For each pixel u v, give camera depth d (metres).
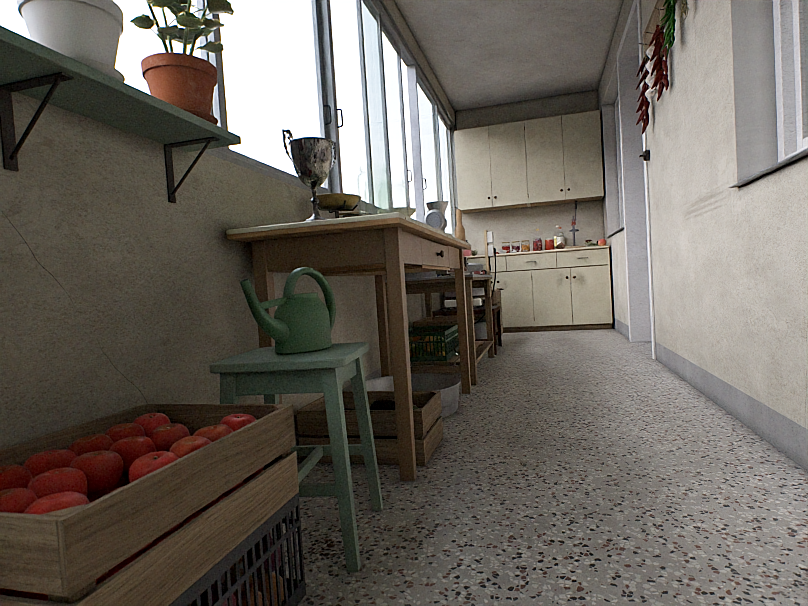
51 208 1.012
